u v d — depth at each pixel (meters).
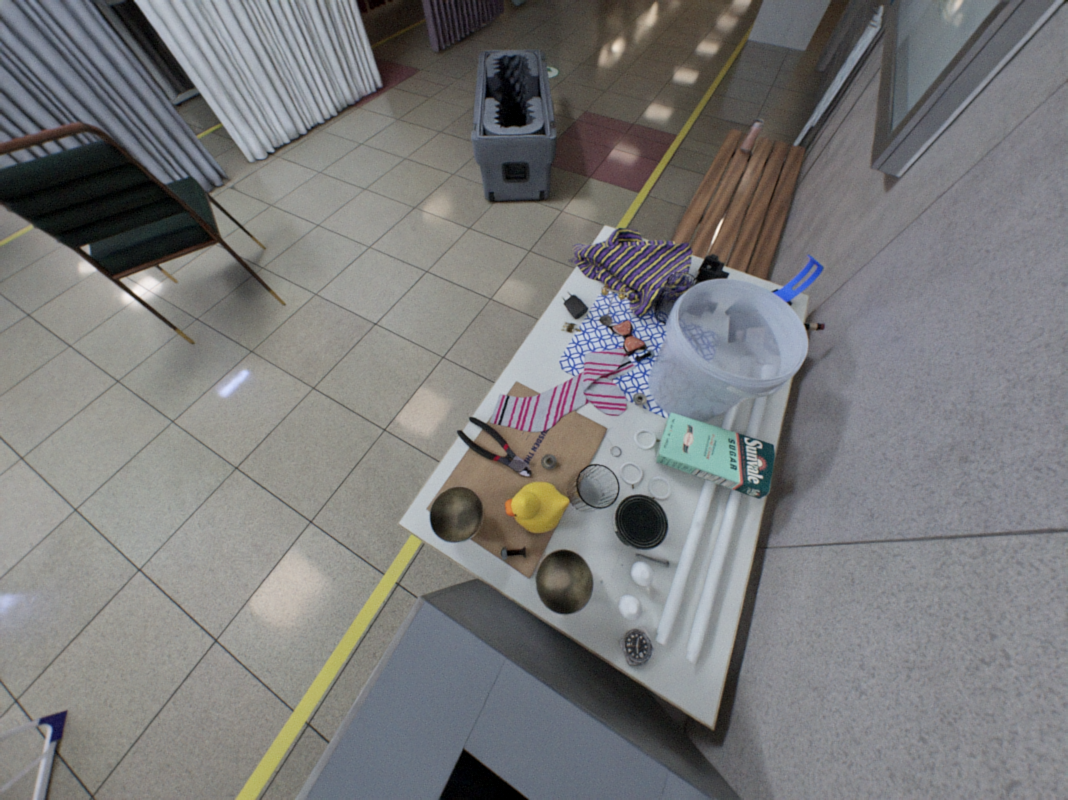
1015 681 0.226
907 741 0.267
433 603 0.415
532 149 1.882
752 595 0.536
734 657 0.508
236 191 2.244
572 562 0.515
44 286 1.840
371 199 2.195
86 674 1.046
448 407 1.490
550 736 0.348
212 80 1.999
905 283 0.531
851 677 0.332
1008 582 0.254
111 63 1.688
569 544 0.539
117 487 1.323
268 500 1.302
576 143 2.517
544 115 1.954
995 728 0.225
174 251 1.383
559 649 0.586
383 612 1.131
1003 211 0.413
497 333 1.681
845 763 0.301
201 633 1.100
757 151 1.668
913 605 0.310
